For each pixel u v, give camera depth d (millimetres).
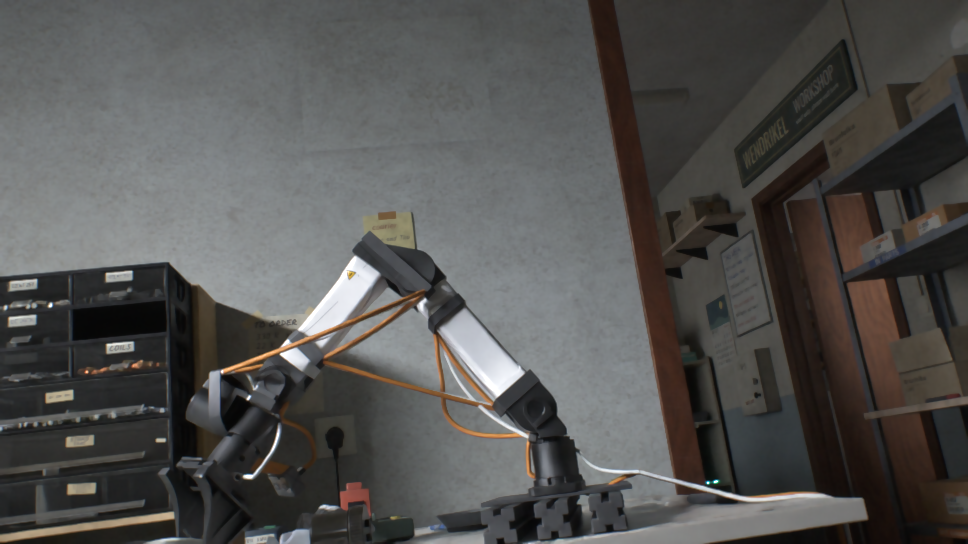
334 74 1818
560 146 1833
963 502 2438
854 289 4063
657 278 1761
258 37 1821
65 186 1680
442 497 1598
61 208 1666
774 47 3767
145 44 1785
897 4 2996
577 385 1690
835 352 3961
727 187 4566
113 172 1699
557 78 1880
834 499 940
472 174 1791
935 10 2804
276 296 1668
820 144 3568
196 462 1024
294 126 1773
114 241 1660
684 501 1281
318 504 1568
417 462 1611
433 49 1863
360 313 1156
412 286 1124
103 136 1718
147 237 1670
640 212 1799
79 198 1676
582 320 1729
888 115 2594
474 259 1738
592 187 1815
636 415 1687
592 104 1872
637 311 1749
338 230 1721
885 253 2593
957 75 2204
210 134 1746
